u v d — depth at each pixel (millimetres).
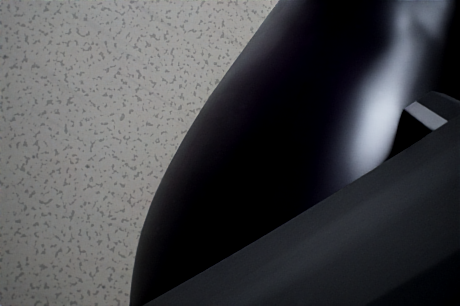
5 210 238
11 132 242
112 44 266
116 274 256
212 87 286
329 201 62
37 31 252
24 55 248
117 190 260
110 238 257
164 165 271
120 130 264
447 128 59
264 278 55
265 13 304
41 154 247
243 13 298
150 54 274
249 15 300
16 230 239
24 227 241
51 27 255
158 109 273
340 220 56
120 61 267
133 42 271
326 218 59
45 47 253
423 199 50
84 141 256
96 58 262
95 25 264
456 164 52
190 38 284
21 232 240
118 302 255
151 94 272
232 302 55
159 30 277
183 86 280
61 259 246
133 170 265
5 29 245
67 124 254
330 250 53
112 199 259
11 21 247
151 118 271
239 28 296
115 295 255
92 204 255
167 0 281
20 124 244
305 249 56
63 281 245
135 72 270
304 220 61
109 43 266
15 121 244
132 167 265
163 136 273
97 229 254
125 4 271
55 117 252
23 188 242
